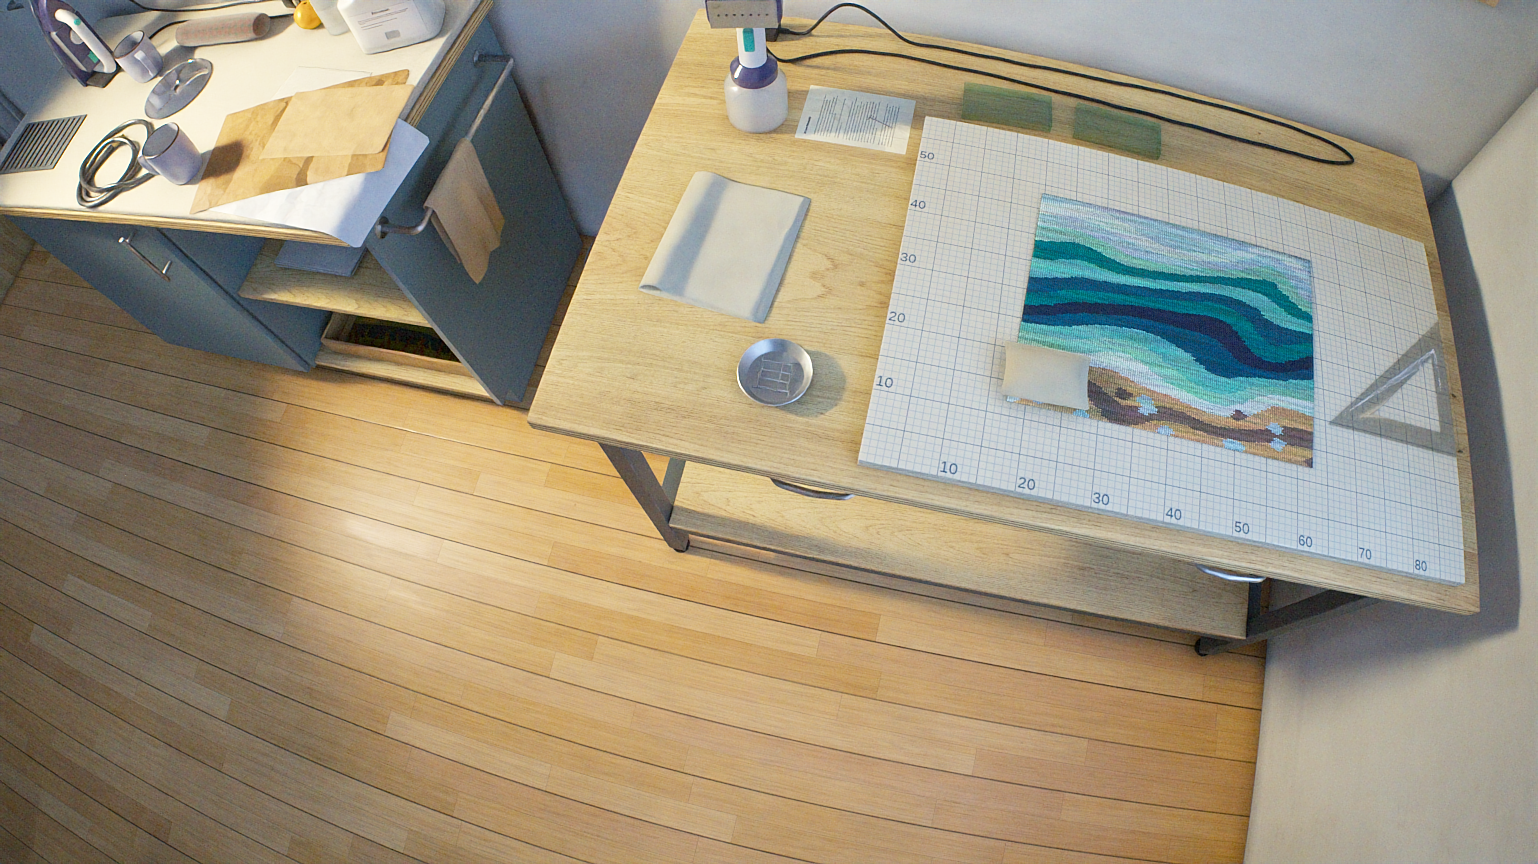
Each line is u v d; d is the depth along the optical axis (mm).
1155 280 1065
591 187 1978
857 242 1129
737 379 1057
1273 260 1075
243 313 1680
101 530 1933
